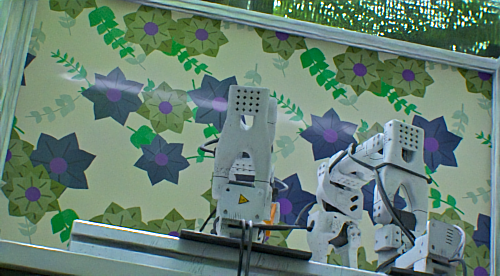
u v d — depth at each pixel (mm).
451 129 2181
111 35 2131
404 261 1475
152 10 2167
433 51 2223
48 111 2049
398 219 1507
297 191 2074
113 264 1300
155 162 2047
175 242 1336
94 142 2041
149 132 2068
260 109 1526
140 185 2025
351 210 1709
